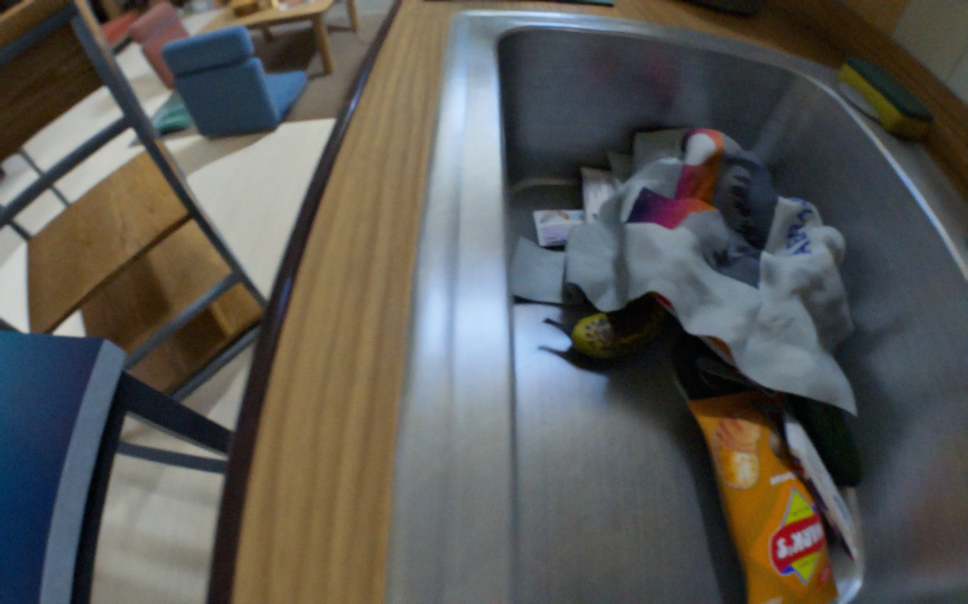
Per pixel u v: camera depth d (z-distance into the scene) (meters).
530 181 0.432
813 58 0.317
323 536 0.109
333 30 2.346
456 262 0.161
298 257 0.169
